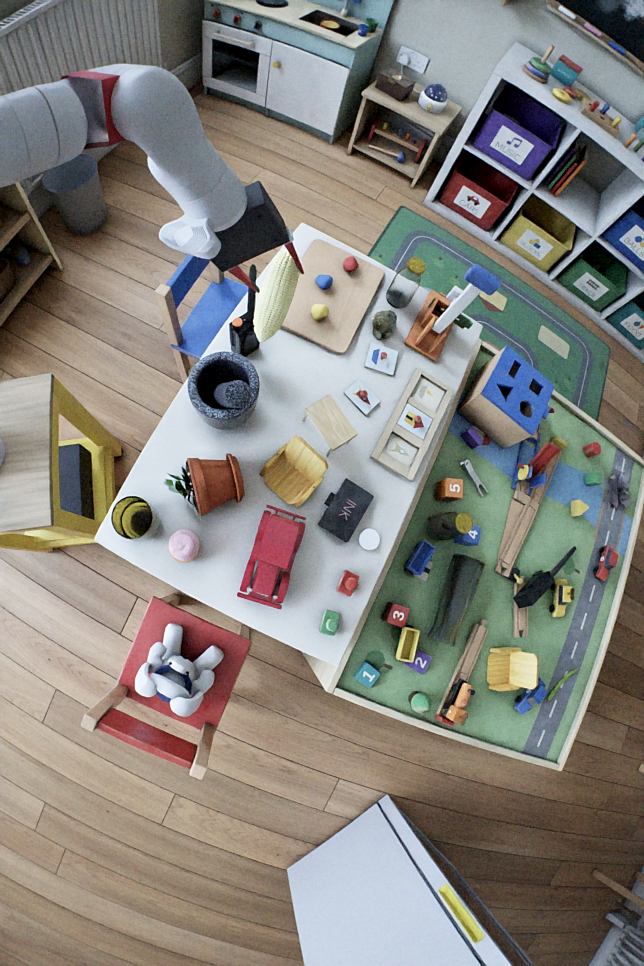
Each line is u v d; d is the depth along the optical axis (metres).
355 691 0.899
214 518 0.799
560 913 1.328
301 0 1.236
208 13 1.201
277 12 1.178
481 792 1.361
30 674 1.087
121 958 0.926
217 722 0.950
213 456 0.819
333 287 0.938
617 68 1.068
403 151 1.751
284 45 1.286
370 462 0.894
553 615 1.035
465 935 0.627
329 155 1.719
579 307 1.891
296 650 1.312
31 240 1.183
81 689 1.124
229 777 1.183
